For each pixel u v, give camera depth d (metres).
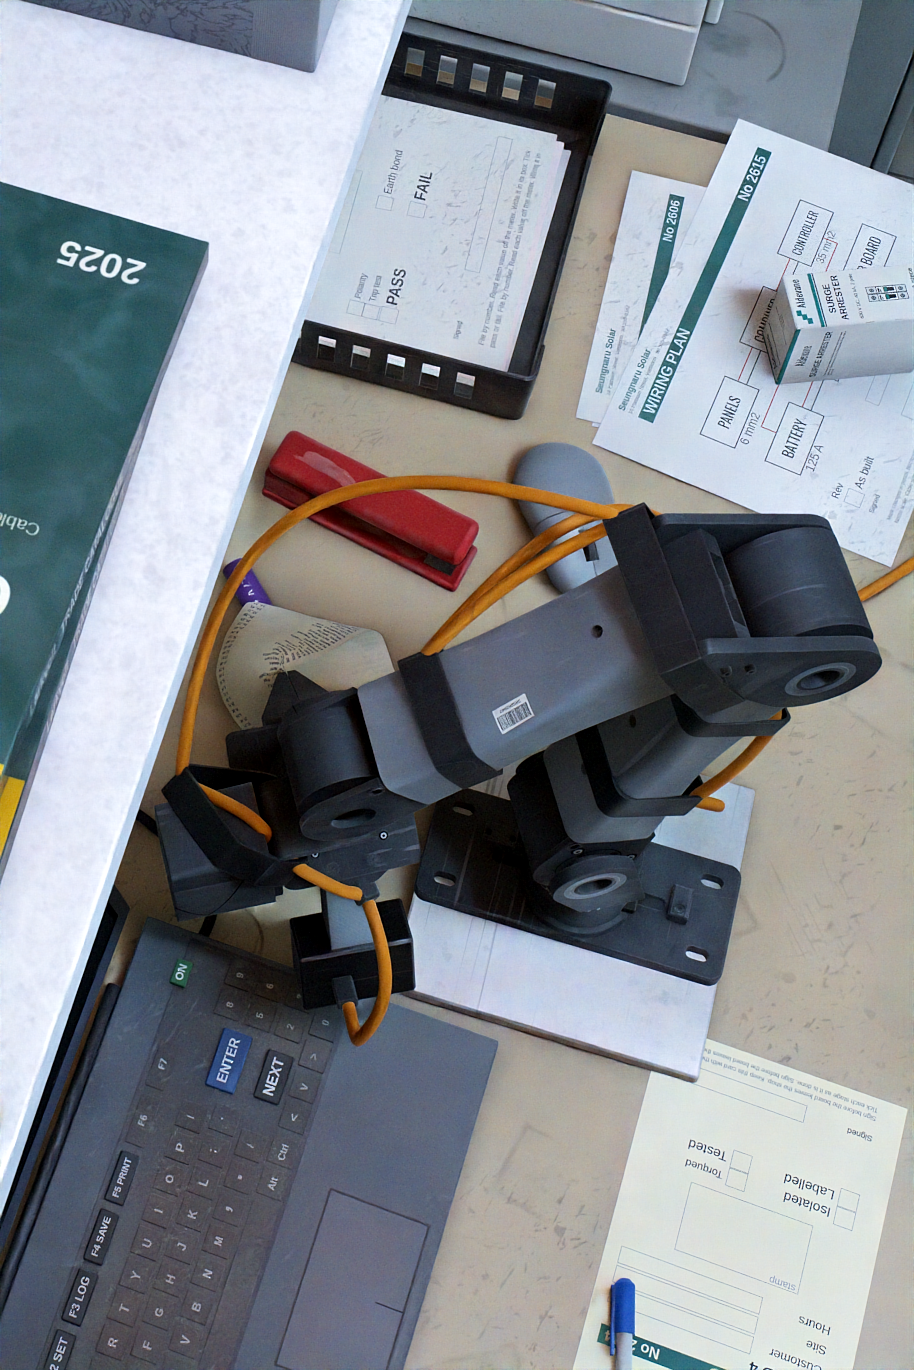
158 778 1.832
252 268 1.209
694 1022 1.733
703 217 2.064
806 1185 1.692
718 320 2.017
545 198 2.070
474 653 1.495
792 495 1.941
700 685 1.427
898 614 1.895
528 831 1.668
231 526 1.164
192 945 1.759
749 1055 1.734
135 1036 1.728
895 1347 1.642
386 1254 1.658
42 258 1.172
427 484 1.486
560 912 1.739
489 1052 1.723
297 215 1.224
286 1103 1.705
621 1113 1.715
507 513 1.936
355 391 1.988
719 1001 1.753
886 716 1.855
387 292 2.025
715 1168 1.697
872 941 1.773
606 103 2.043
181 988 1.744
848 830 1.813
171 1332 1.635
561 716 1.460
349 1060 1.720
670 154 2.097
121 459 1.121
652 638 1.420
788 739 1.846
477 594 1.507
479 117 2.108
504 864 1.777
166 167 1.238
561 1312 1.653
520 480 1.915
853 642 1.442
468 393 1.982
